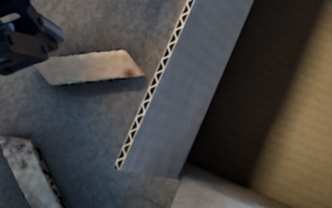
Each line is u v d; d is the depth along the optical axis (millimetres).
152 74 800
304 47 798
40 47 508
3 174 794
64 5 803
